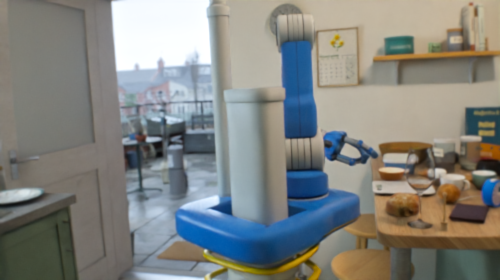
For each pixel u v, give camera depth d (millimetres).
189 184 5822
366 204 2379
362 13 2266
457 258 1719
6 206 1597
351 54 2295
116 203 2977
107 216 2796
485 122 2033
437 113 2222
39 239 1613
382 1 2231
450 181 1459
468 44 2009
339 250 2452
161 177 6398
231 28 2472
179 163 5271
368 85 2301
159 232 3902
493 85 2129
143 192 5242
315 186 989
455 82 2180
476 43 1957
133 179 6344
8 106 2010
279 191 895
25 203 1639
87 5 2625
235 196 938
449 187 1357
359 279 1447
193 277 2933
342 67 2317
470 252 1491
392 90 2270
